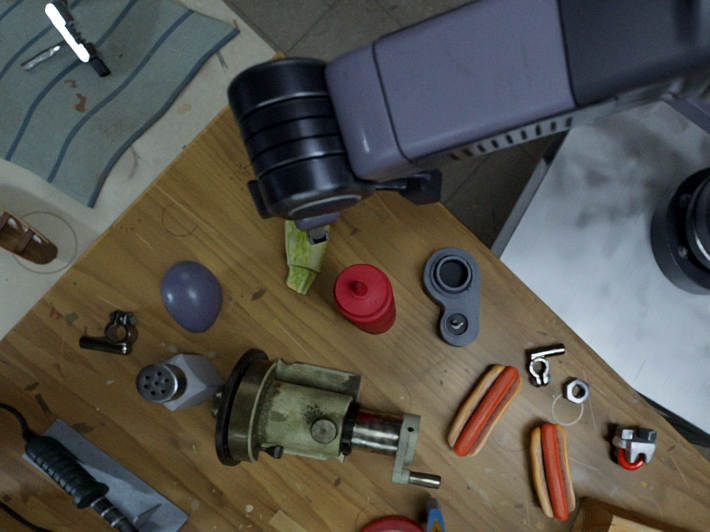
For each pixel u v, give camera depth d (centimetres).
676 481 62.2
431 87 18.5
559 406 59.0
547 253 72.2
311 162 20.2
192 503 52.9
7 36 48.9
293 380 52.4
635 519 54.6
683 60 16.8
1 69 49.0
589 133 72.1
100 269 50.0
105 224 51.6
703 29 16.2
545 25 17.1
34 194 50.4
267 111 19.5
